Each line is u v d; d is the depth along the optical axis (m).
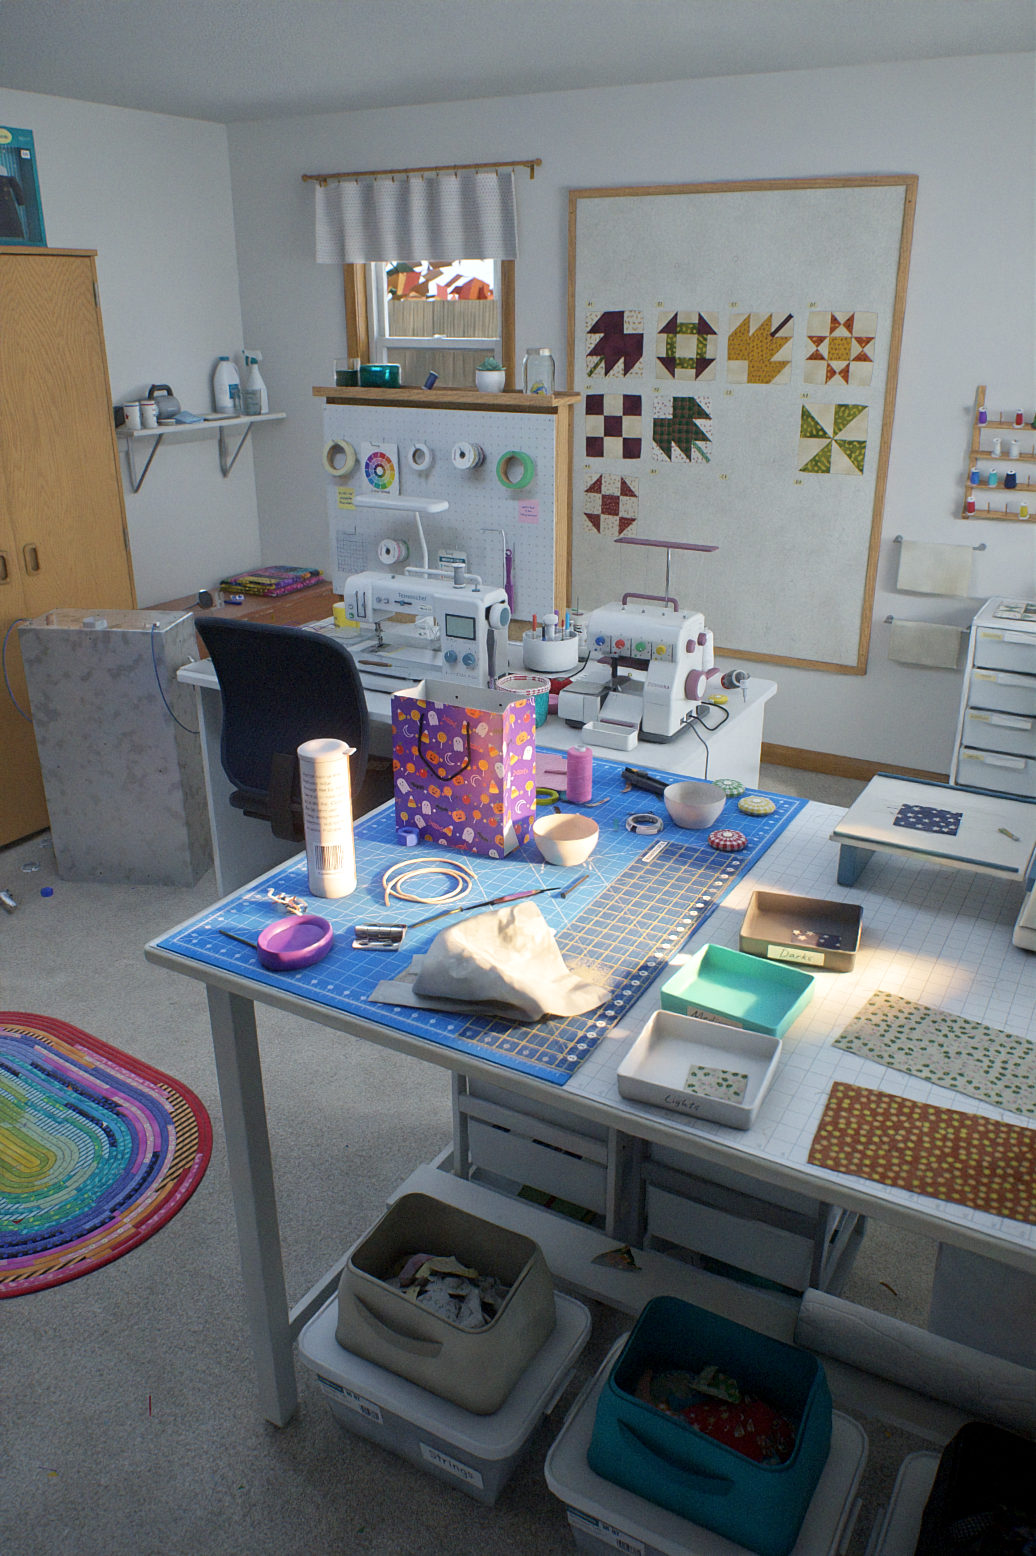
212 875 3.756
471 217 4.511
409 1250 1.984
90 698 3.469
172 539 5.121
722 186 4.004
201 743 3.407
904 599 4.199
